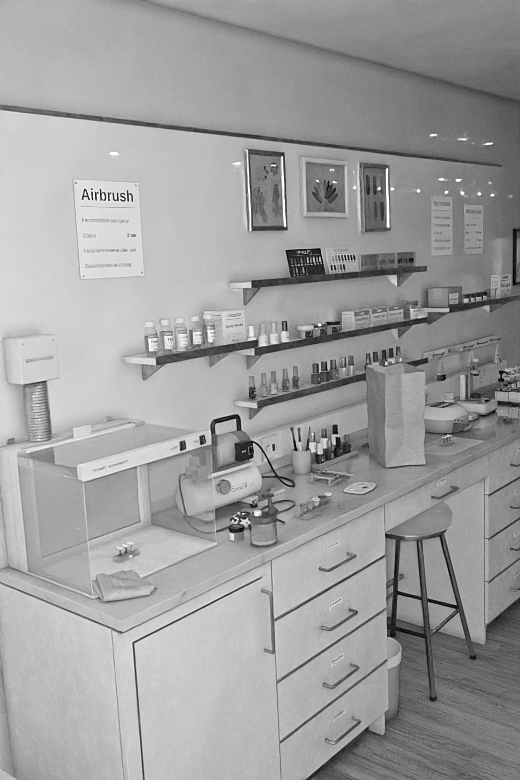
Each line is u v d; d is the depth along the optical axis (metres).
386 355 3.625
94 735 1.995
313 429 3.160
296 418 3.154
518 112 4.545
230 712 2.203
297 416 3.158
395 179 3.575
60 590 2.032
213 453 2.500
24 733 2.221
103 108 2.373
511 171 4.532
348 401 3.421
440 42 3.120
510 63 3.546
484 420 3.747
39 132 2.191
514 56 3.414
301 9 2.610
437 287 3.870
